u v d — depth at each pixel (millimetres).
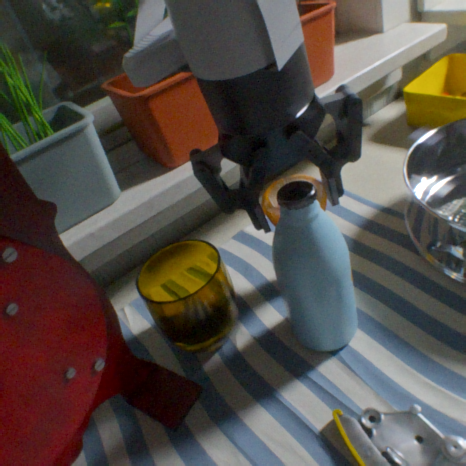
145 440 317
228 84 237
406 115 575
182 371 359
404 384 297
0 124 323
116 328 316
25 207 242
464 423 264
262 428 300
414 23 577
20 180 237
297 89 250
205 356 365
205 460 292
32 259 201
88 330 235
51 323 215
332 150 335
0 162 225
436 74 601
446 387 286
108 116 475
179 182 392
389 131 592
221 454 293
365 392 301
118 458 310
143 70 259
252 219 356
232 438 300
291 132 289
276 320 376
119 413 342
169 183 389
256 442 293
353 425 275
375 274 387
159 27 275
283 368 335
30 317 204
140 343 398
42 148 322
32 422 213
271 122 255
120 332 320
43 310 210
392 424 270
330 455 272
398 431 265
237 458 287
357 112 295
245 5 205
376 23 580
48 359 216
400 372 305
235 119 257
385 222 440
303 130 297
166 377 350
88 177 355
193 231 526
